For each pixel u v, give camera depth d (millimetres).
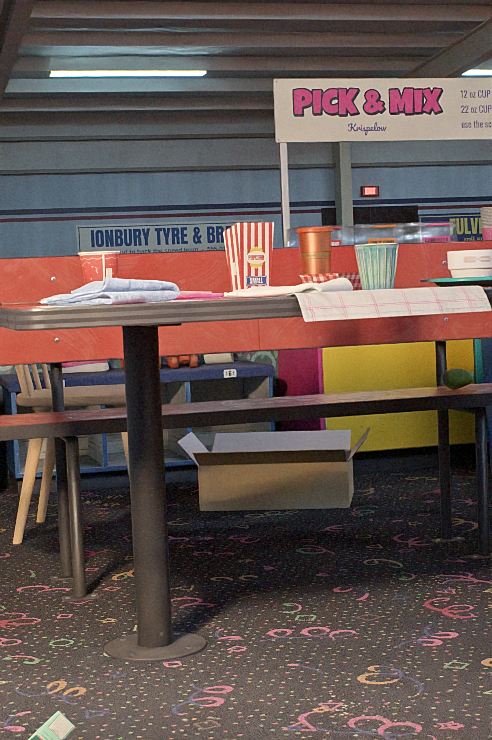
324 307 2491
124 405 4024
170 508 4616
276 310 2497
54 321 2392
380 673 2600
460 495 4625
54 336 3494
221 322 3607
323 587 3341
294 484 4486
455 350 5242
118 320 2423
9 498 4993
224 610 3151
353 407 3454
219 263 3596
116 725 2359
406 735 2244
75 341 3508
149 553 2808
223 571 3576
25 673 2704
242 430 5640
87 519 4468
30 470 4059
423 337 3759
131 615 3142
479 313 3799
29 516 4577
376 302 2521
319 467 4471
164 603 2826
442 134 5719
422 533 3979
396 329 3737
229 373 5186
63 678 2658
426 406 3506
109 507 4692
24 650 2877
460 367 5252
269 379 5247
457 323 3783
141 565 2815
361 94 5615
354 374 5140
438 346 3811
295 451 4367
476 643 2780
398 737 2236
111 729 2339
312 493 4481
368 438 5170
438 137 5715
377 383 5166
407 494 4694
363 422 5161
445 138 5723
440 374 3816
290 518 4323
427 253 3748
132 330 2778
